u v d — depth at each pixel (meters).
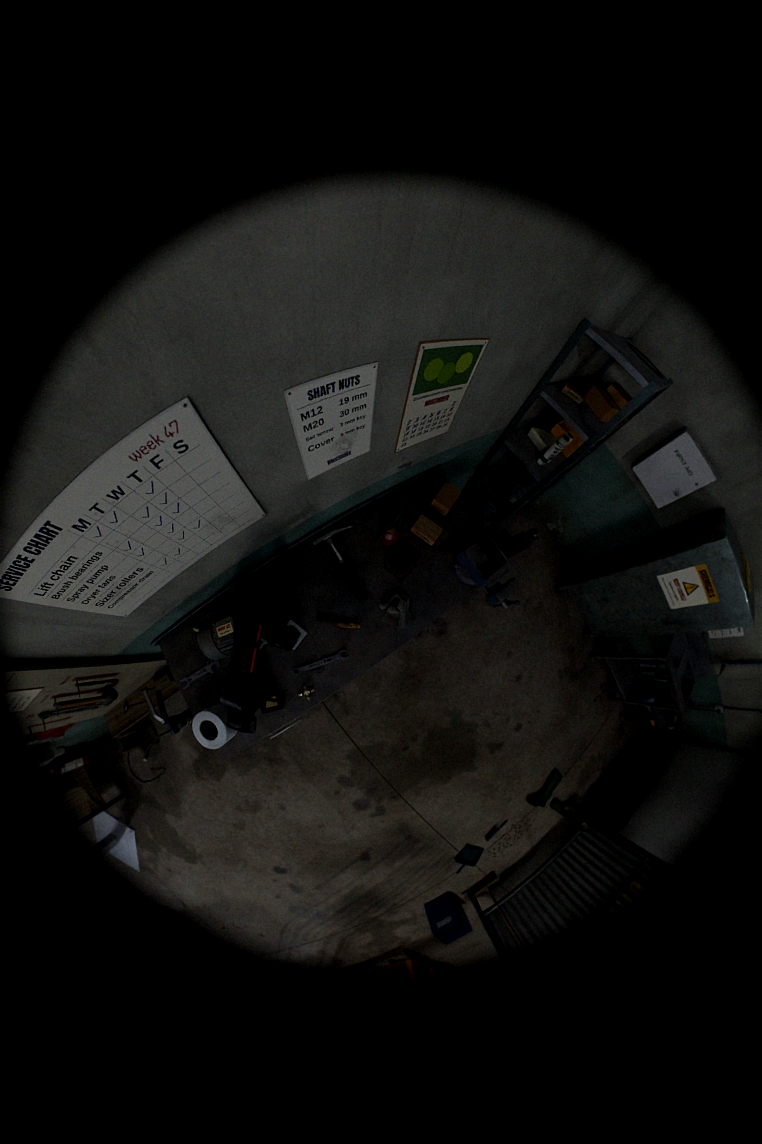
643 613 1.364
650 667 1.795
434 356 0.470
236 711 0.477
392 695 1.715
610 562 1.675
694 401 0.662
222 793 1.280
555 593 2.149
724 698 1.016
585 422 0.860
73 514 0.218
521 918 0.812
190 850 1.023
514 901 0.995
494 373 0.656
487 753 1.688
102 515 0.270
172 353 0.184
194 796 1.213
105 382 0.144
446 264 0.249
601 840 1.077
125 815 0.949
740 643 0.853
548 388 0.878
